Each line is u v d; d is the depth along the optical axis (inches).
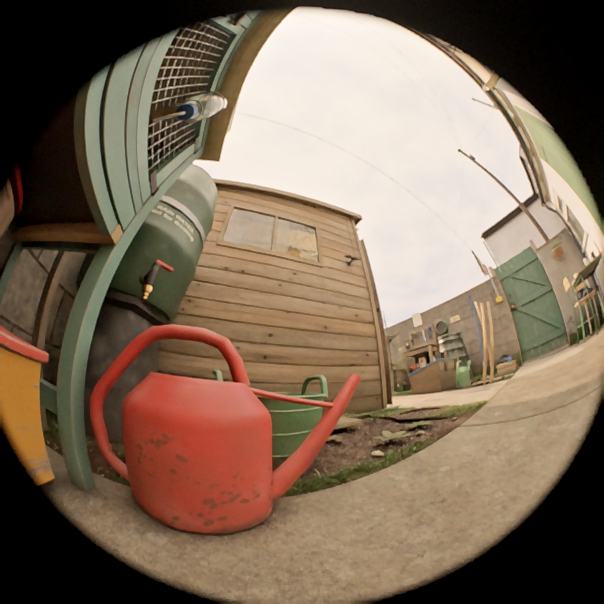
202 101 9.29
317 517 6.22
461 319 105.85
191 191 24.41
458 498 4.14
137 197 8.85
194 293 42.52
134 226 9.99
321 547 3.42
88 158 2.89
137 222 10.21
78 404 4.90
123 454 8.62
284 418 14.64
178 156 11.86
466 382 59.89
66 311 15.83
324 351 49.60
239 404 8.04
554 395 7.22
